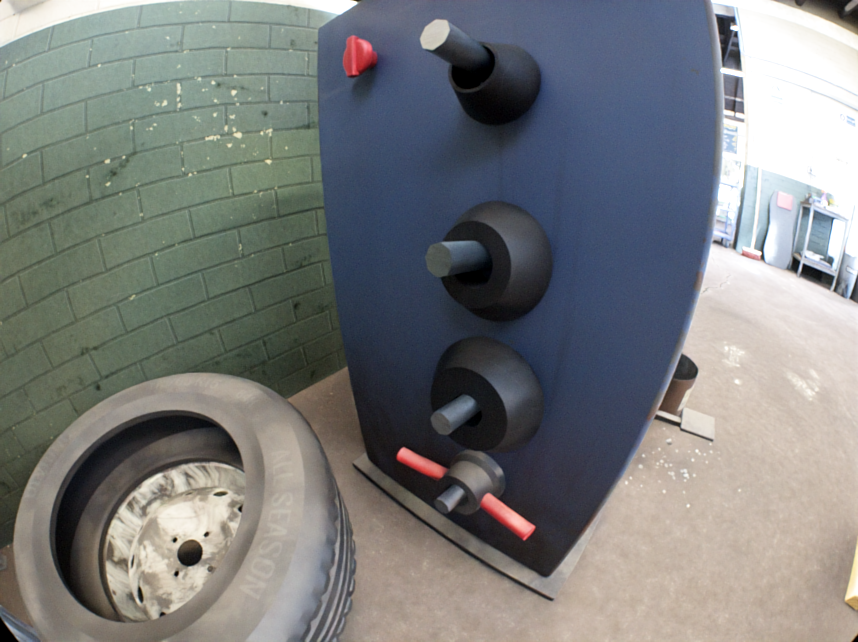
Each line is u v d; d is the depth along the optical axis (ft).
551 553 1.254
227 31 1.471
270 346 2.689
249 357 2.542
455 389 1.037
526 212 0.796
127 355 1.656
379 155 1.111
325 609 0.714
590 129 0.634
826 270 5.600
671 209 0.579
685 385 2.261
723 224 17.265
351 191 1.287
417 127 0.956
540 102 0.683
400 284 1.280
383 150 1.089
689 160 0.509
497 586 1.395
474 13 0.665
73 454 0.866
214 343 2.251
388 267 1.293
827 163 4.827
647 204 0.614
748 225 8.504
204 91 1.579
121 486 1.229
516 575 1.403
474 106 0.672
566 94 0.632
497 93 0.614
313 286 2.898
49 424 1.078
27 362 0.933
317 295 2.960
